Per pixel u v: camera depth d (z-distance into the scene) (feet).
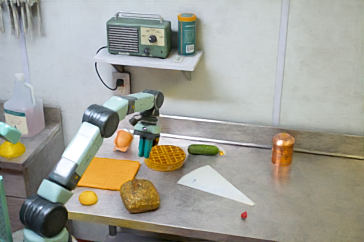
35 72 9.354
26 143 8.963
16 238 6.582
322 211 7.406
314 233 7.010
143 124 7.400
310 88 8.404
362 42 7.933
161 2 8.335
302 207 7.483
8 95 9.678
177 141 9.023
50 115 9.569
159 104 7.393
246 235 6.975
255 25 8.170
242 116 8.858
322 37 8.029
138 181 7.506
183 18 8.025
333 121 8.553
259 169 8.299
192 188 7.868
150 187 7.456
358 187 7.893
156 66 8.079
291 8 7.946
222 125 8.888
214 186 7.860
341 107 8.426
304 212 7.387
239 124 8.814
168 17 8.413
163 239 10.069
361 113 8.397
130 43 8.179
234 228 7.095
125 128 9.316
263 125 8.845
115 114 6.488
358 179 8.070
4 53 9.327
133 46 8.189
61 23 8.852
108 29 8.166
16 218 9.043
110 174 8.109
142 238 10.092
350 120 8.485
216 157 8.595
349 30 7.900
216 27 8.315
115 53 8.330
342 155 8.635
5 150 8.600
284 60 8.304
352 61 8.084
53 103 9.544
